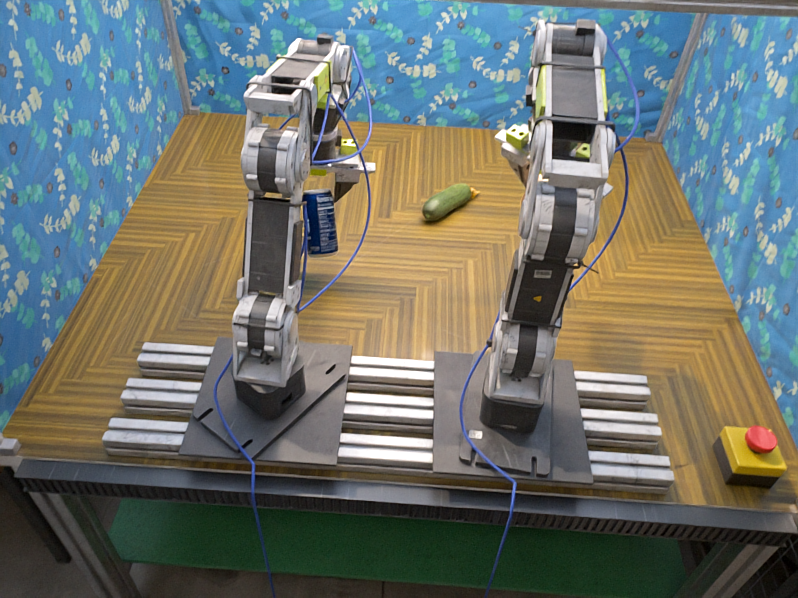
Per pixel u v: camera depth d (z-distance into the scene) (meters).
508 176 1.570
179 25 1.587
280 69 0.921
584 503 0.972
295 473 0.989
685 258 1.373
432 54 1.596
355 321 1.216
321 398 1.030
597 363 1.161
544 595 1.579
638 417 1.032
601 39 0.812
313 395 1.023
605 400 1.083
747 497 0.984
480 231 1.417
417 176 1.559
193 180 1.520
